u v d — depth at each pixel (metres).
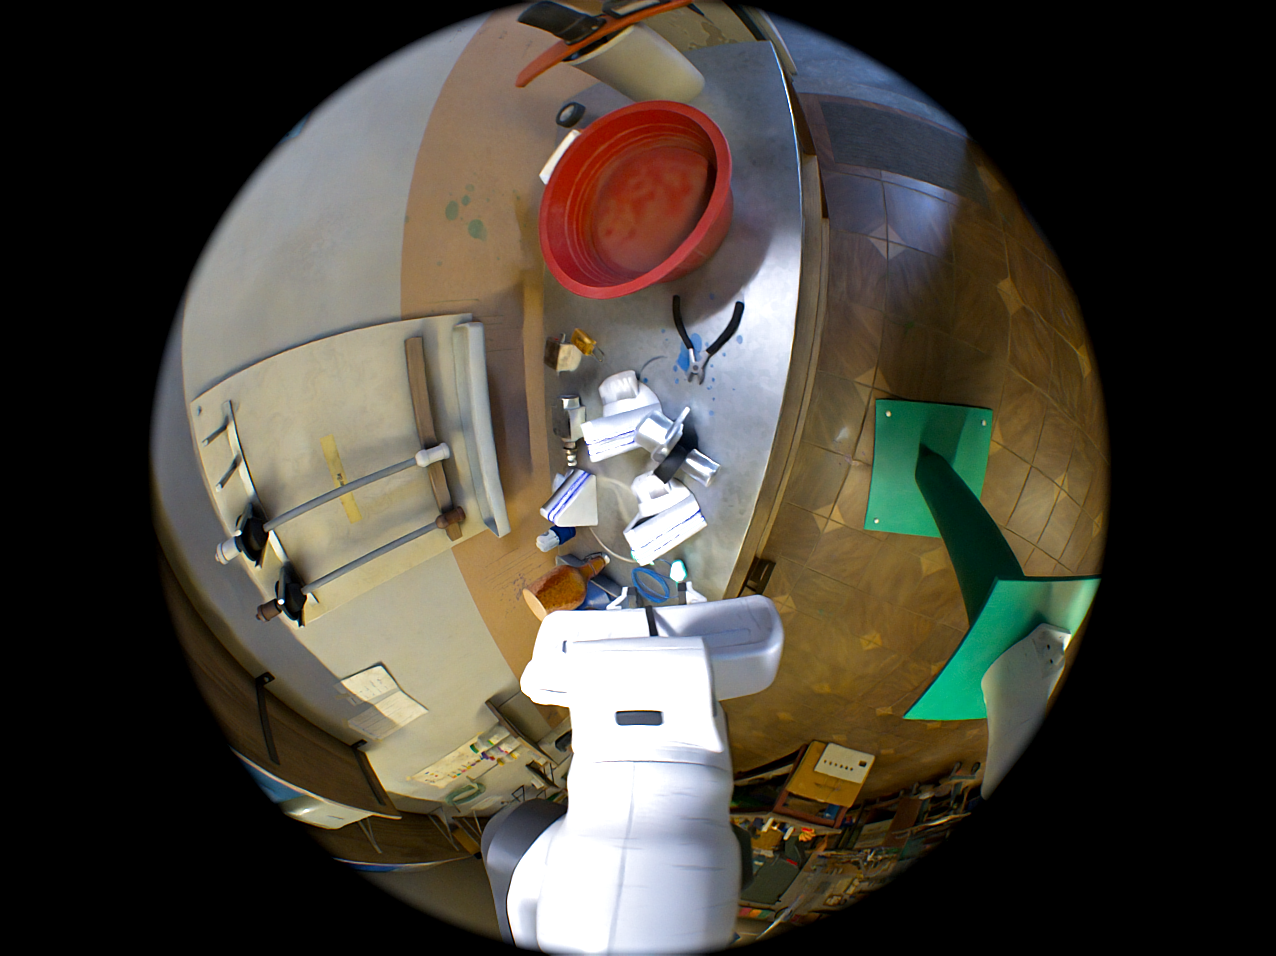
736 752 2.179
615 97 0.203
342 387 0.262
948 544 0.408
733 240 0.257
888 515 0.864
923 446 0.703
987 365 0.420
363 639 0.363
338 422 0.272
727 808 0.069
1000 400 0.413
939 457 0.643
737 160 0.197
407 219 0.233
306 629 0.252
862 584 1.014
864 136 0.284
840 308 0.762
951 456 0.625
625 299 0.380
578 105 0.210
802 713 1.445
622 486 0.520
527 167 0.320
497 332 0.451
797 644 1.339
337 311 0.221
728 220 0.234
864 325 0.728
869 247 0.580
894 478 0.816
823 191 0.432
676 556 0.495
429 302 0.333
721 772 0.083
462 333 0.386
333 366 0.240
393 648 0.425
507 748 0.661
